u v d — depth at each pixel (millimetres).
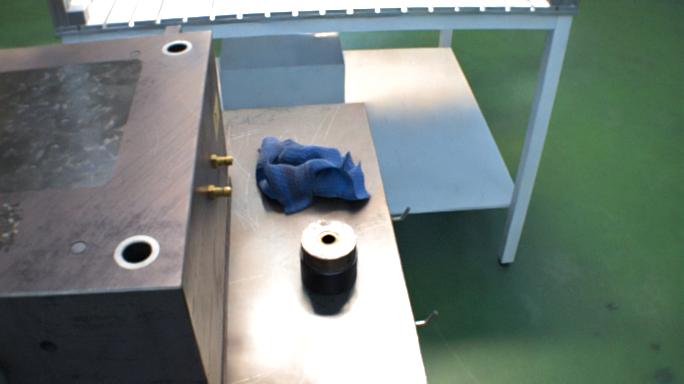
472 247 2073
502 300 1906
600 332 1806
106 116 801
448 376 1707
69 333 622
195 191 717
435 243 2088
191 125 783
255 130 1322
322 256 948
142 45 944
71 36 1362
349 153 1235
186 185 698
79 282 591
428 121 2200
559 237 2105
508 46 3106
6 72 896
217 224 915
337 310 973
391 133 2146
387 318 962
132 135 769
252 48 2108
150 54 922
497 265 2013
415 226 2147
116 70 889
